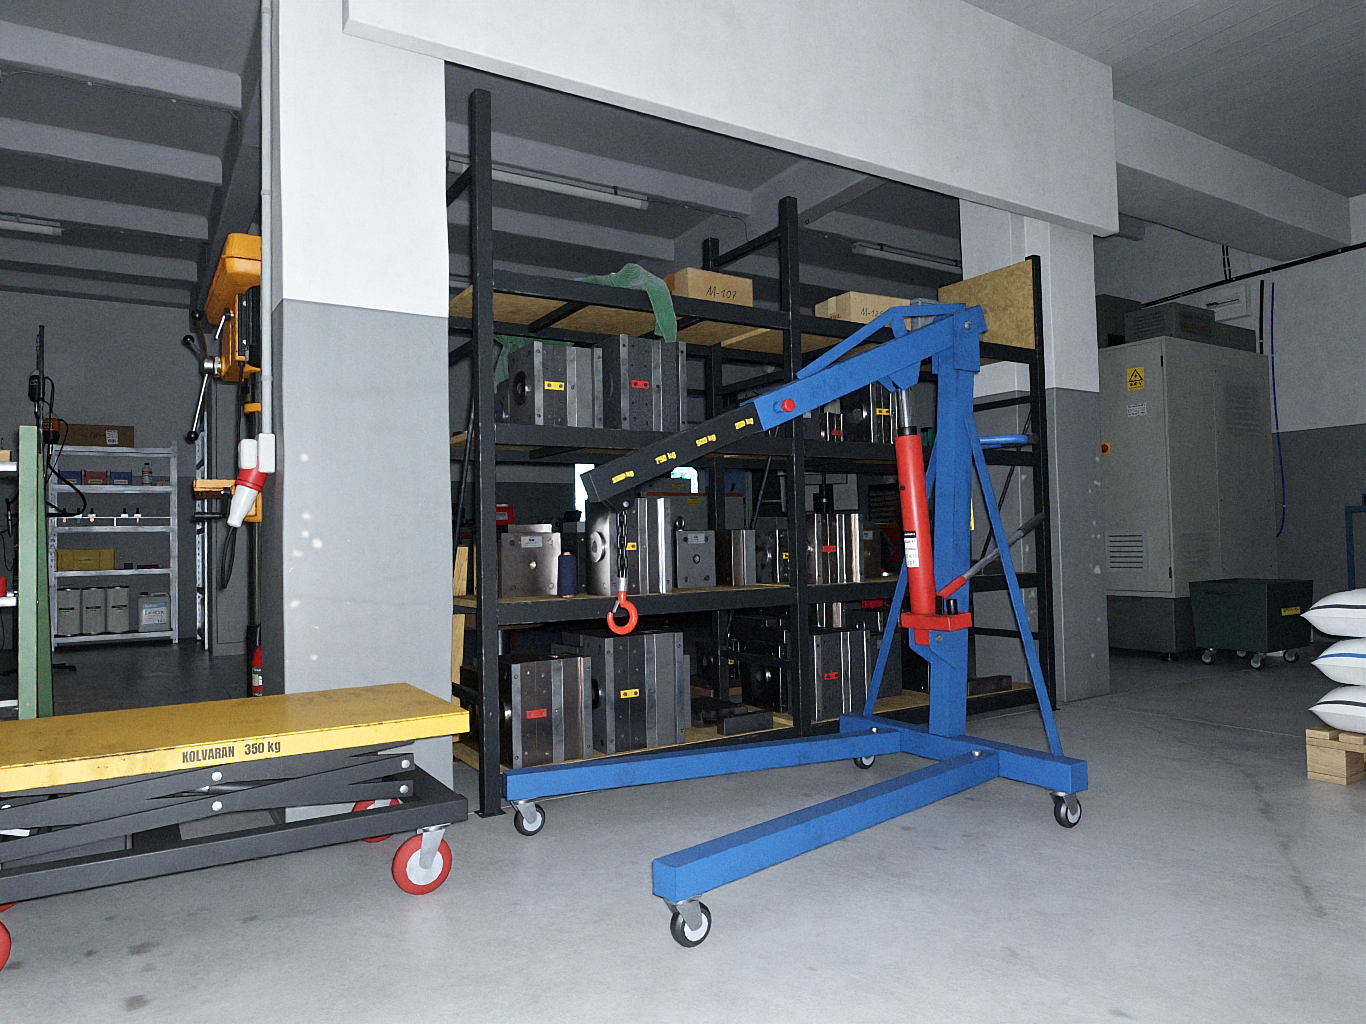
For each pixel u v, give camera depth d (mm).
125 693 4644
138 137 4876
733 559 3164
